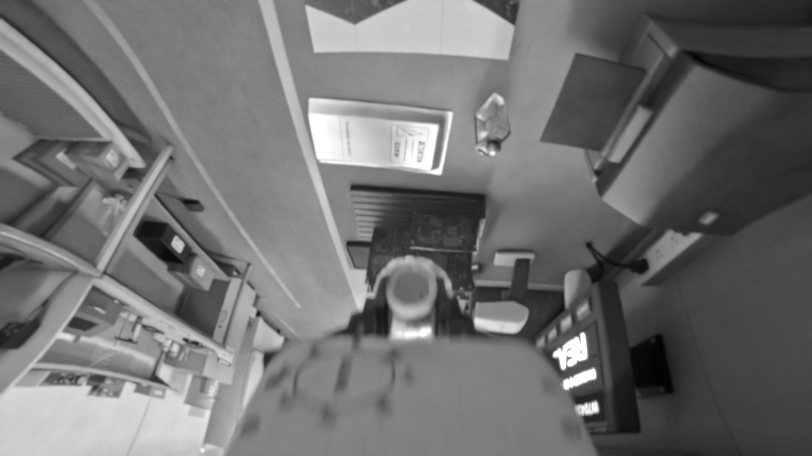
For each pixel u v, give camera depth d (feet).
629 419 1.329
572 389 1.823
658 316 1.992
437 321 0.522
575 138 1.251
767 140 0.807
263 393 0.287
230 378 10.077
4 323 3.920
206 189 7.096
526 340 2.702
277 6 1.098
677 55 0.819
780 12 0.933
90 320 4.867
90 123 4.497
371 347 0.373
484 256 2.531
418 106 1.469
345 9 1.104
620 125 1.126
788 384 1.179
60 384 5.027
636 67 0.952
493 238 2.313
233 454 0.215
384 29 1.167
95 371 5.497
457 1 1.048
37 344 3.747
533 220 2.094
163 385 7.554
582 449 0.220
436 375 0.313
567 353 1.980
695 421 1.538
